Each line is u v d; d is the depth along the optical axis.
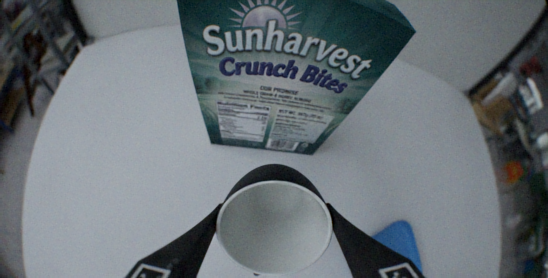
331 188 0.371
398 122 0.472
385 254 0.085
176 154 0.346
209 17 0.127
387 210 0.373
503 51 0.327
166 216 0.304
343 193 0.371
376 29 0.124
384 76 0.537
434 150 0.467
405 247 0.346
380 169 0.406
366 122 0.447
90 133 0.324
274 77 0.195
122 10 0.372
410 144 0.452
